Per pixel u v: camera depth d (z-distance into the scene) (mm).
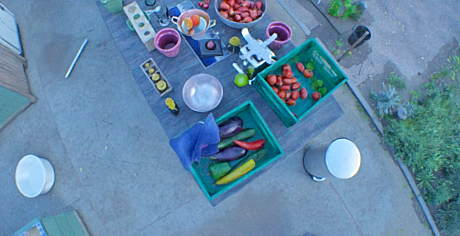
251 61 1057
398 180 1918
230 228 1778
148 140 1901
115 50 2068
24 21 2122
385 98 2018
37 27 2106
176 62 1226
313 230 1798
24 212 1682
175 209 1795
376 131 2010
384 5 2380
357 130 2005
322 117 1197
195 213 1793
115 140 1886
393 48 2237
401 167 1916
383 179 1915
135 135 1905
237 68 1223
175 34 1159
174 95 1185
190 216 1786
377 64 2173
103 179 1809
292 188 1870
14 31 1917
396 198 1879
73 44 2069
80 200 1756
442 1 2543
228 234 1767
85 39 2044
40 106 1913
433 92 2043
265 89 1088
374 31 2268
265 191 1856
